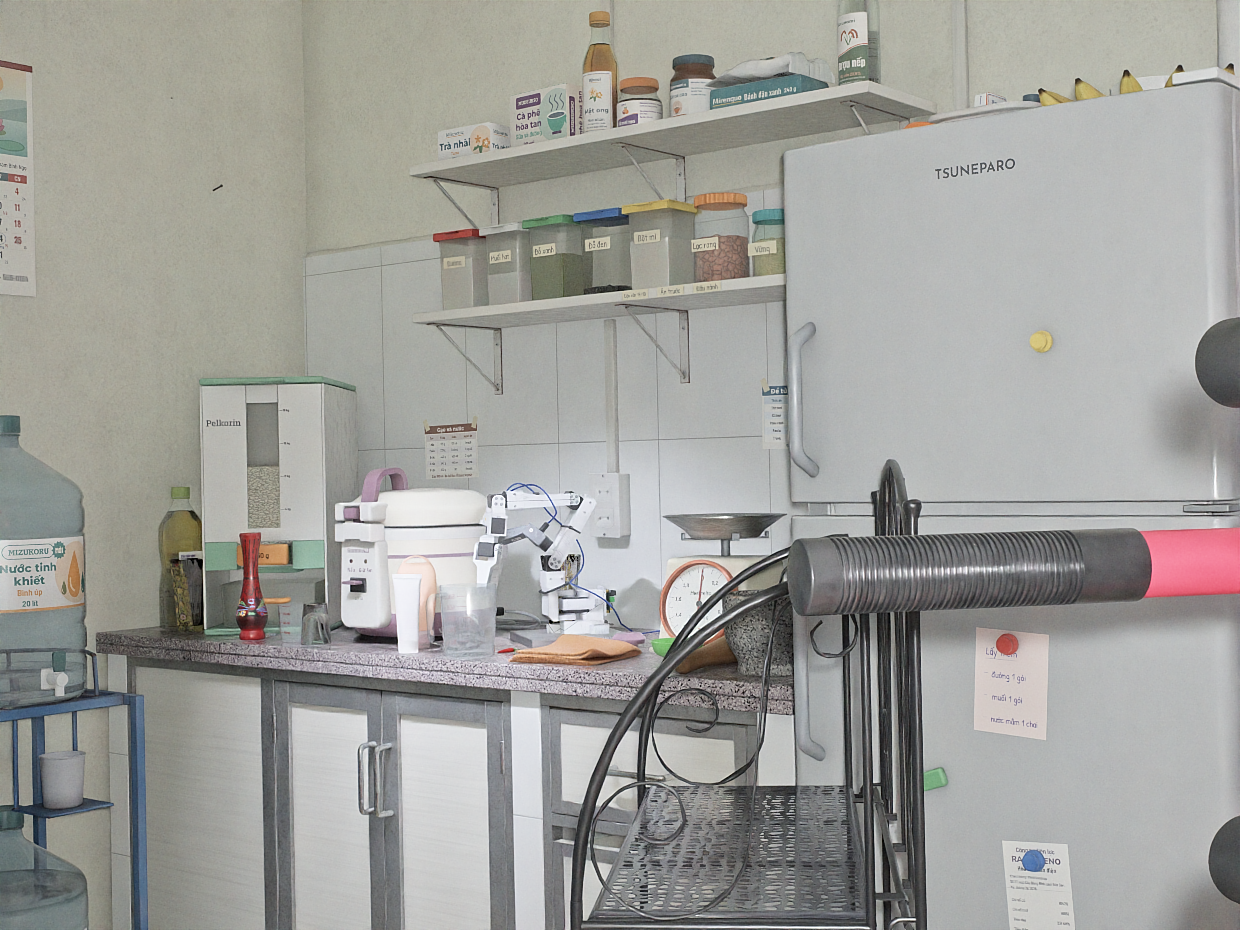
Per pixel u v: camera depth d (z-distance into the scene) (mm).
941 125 2010
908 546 770
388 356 3592
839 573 756
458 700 2711
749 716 2349
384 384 3600
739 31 3025
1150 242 1854
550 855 2586
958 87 2735
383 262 3600
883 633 1840
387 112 3607
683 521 2720
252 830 3054
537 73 3334
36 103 3249
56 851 3245
